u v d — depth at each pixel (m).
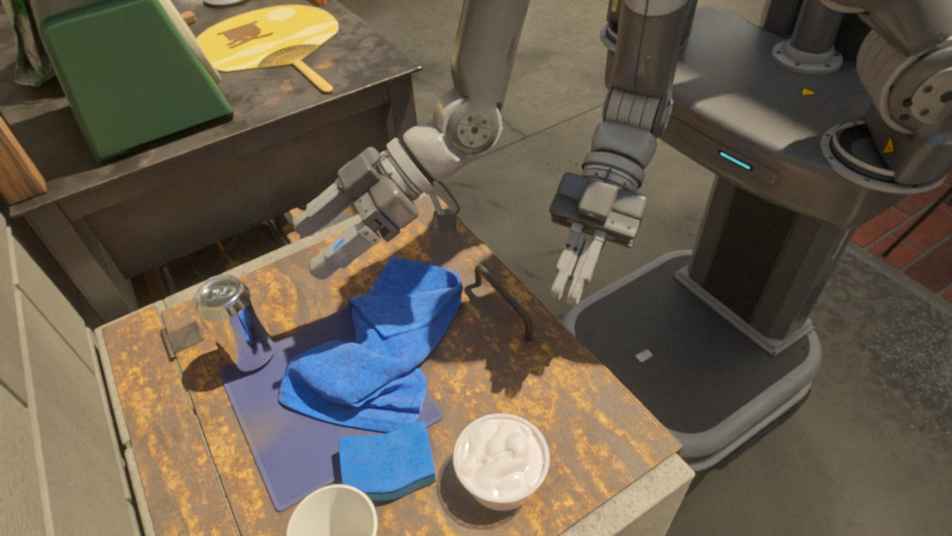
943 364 1.423
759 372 1.153
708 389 1.135
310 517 0.567
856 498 1.222
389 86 0.927
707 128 0.764
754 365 1.165
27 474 0.491
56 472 0.547
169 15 0.748
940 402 1.356
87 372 0.786
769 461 1.288
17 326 0.625
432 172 0.650
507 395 0.743
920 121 0.592
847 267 1.651
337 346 0.753
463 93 0.624
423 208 0.996
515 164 2.060
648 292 1.308
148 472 0.702
